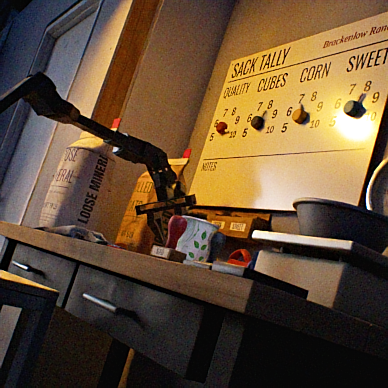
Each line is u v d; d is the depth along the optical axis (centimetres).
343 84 153.0
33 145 274.4
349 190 137.7
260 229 159.5
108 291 103.1
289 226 153.8
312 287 81.3
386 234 85.1
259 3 210.5
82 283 113.9
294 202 90.7
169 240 88.9
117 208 203.2
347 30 159.6
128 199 205.4
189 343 77.3
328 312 67.3
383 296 81.5
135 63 205.6
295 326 64.7
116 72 201.8
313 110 159.7
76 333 196.3
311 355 74.2
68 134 211.5
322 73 162.1
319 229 85.9
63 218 158.2
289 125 166.4
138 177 207.2
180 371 76.8
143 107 207.6
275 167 164.9
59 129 223.9
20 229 142.2
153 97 209.6
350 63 153.7
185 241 111.8
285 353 71.9
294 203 91.0
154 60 209.5
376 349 71.8
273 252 91.1
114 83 201.5
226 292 64.8
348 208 82.8
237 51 211.5
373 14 155.8
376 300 80.7
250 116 185.3
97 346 200.5
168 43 212.3
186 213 139.6
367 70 147.2
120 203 203.8
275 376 82.6
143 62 207.2
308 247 84.4
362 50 151.5
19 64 346.4
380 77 142.4
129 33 204.1
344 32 160.4
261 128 177.7
